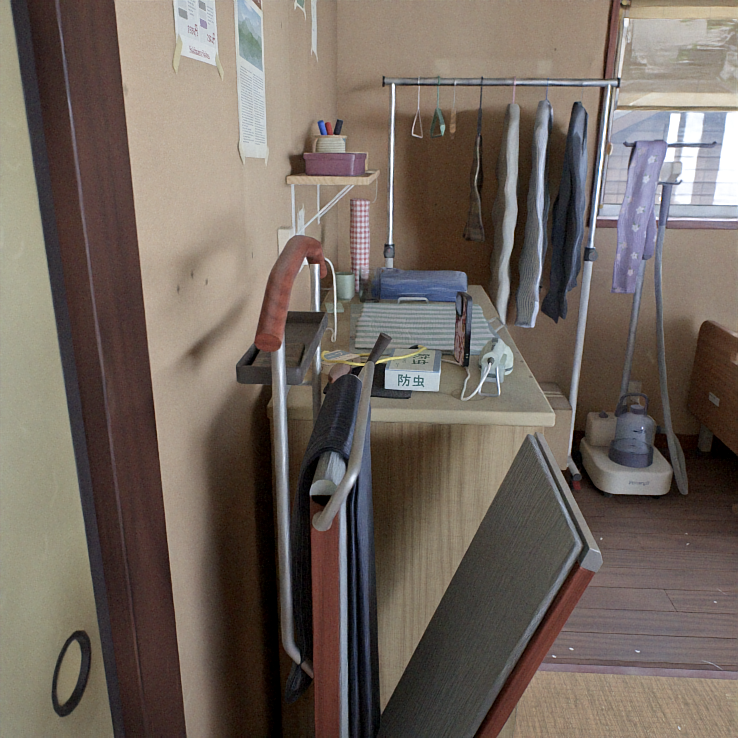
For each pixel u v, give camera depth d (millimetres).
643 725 1496
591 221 2343
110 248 566
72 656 579
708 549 2162
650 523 2311
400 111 2537
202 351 878
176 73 748
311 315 984
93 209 533
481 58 2466
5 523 462
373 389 1226
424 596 1269
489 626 903
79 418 564
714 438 2874
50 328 516
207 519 921
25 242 478
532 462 980
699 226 2597
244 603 1163
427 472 1187
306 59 1728
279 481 743
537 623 791
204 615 918
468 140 2557
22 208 474
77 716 576
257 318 1212
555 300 2250
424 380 1213
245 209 1099
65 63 485
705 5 2384
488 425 1154
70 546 556
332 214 2461
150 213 685
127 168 597
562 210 2174
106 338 562
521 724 1494
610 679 1625
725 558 2116
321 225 2135
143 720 675
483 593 971
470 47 2456
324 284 2260
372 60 2486
